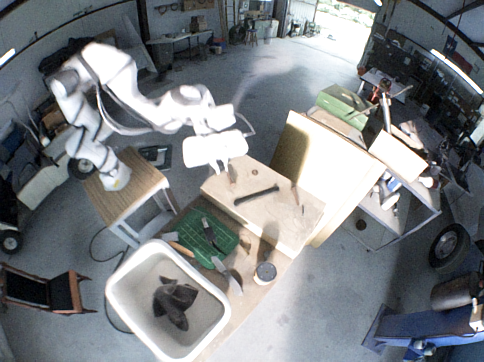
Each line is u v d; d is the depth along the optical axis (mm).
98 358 1016
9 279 574
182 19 3935
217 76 3706
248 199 753
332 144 1220
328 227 1596
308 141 1320
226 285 644
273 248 730
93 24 2224
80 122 519
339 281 1633
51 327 1021
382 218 1395
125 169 896
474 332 323
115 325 1249
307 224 717
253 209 738
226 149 577
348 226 1786
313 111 1341
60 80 299
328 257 1763
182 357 402
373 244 1688
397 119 3573
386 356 1161
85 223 1745
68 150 556
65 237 1614
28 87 1858
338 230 1927
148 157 2275
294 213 740
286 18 5934
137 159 1002
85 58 308
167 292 549
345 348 1269
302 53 5477
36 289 839
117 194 870
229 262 690
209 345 522
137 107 509
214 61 4300
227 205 740
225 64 4176
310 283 1622
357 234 1742
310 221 725
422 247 1834
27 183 1253
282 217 727
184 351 460
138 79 3707
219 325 455
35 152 1234
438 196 1005
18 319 859
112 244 1666
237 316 586
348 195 1318
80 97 458
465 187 1322
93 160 689
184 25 4155
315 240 1754
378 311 1446
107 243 1664
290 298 1544
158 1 2954
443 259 1402
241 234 752
